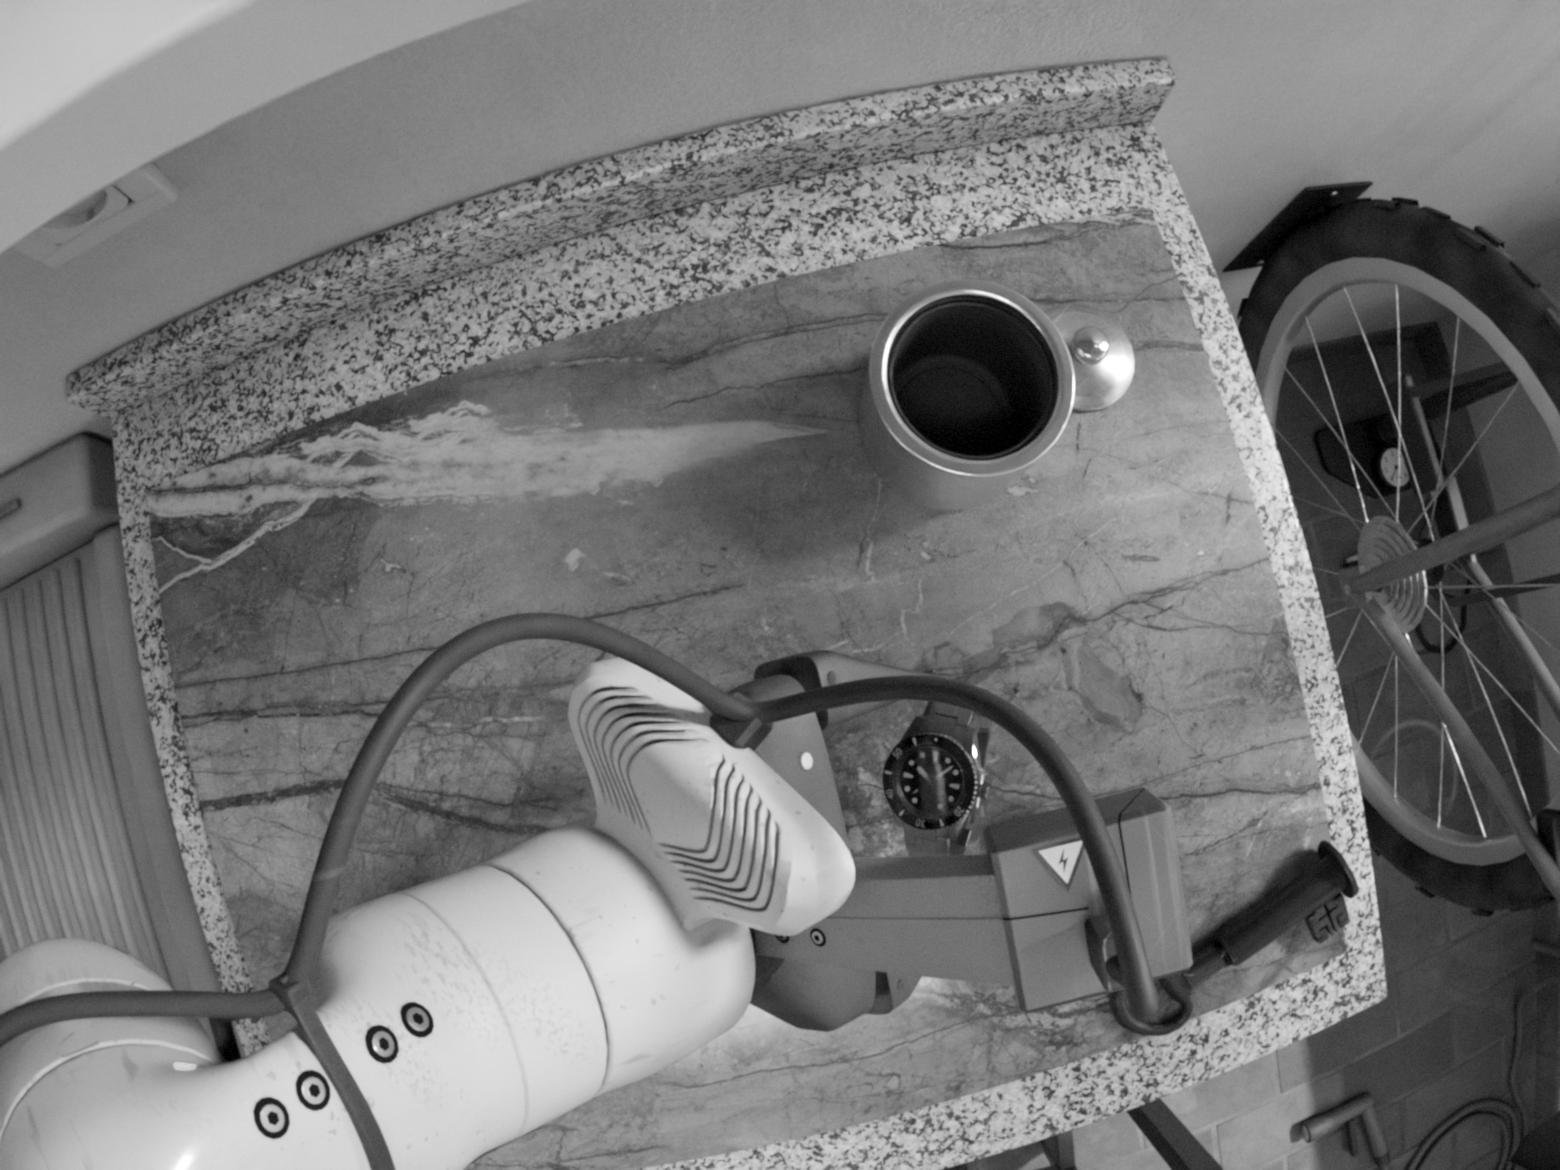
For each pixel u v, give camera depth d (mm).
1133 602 497
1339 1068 1351
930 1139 482
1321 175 684
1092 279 509
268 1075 151
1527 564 1280
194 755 493
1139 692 494
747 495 501
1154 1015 482
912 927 234
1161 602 497
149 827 553
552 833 262
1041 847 211
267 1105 146
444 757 493
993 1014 483
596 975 225
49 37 64
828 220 515
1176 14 429
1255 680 494
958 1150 481
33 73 64
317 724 494
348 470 503
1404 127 597
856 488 501
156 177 333
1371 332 1354
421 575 499
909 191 516
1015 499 501
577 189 465
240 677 496
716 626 497
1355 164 667
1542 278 1060
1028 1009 212
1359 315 1222
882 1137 482
